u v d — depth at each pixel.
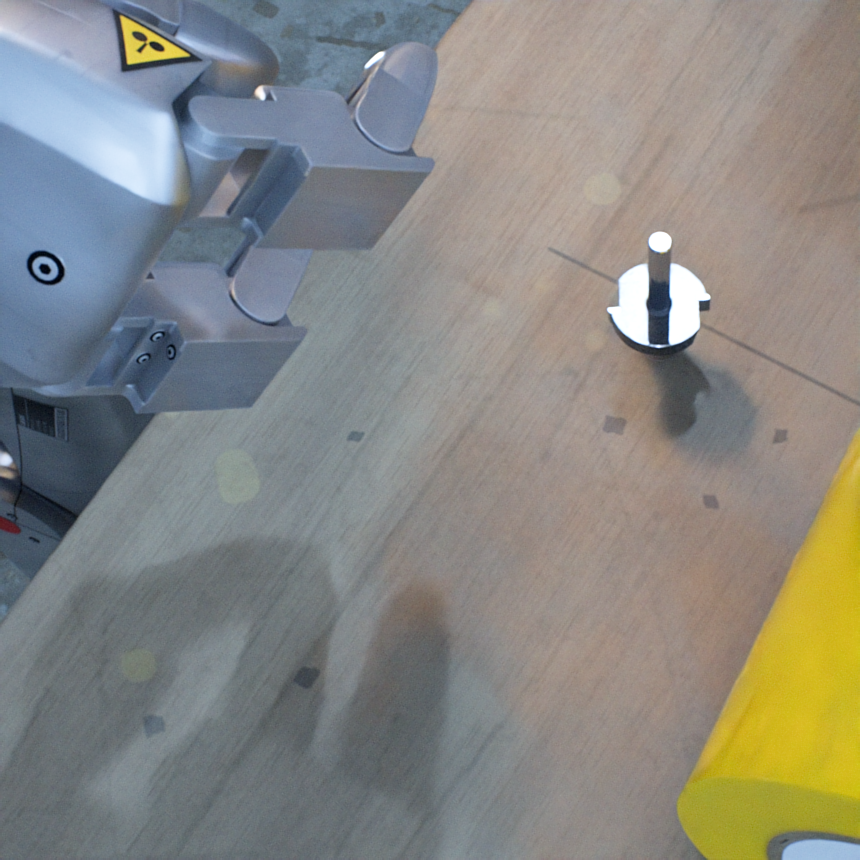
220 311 0.466
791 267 0.600
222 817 0.539
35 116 0.399
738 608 0.553
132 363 0.461
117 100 0.398
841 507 0.459
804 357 0.586
